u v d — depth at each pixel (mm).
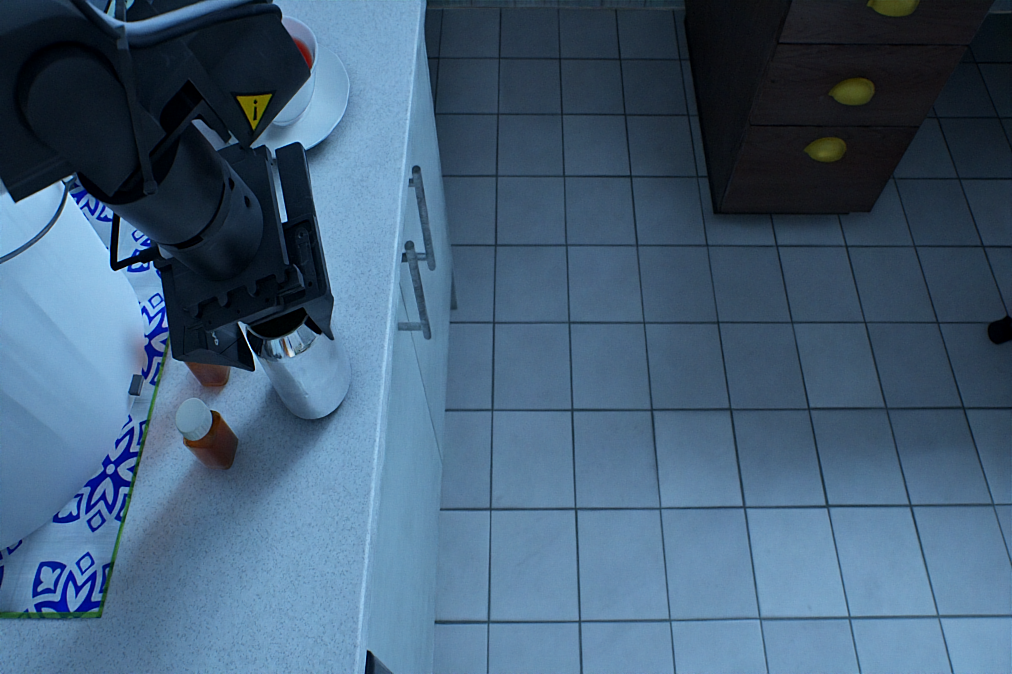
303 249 443
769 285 1738
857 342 1671
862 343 1670
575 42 2115
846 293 1732
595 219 1820
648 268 1754
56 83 258
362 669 516
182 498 552
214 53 326
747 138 1541
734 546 1451
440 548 1439
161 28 280
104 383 543
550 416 1573
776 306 1712
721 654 1357
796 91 1439
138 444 570
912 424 1579
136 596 518
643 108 1998
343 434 578
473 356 1636
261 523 544
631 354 1646
